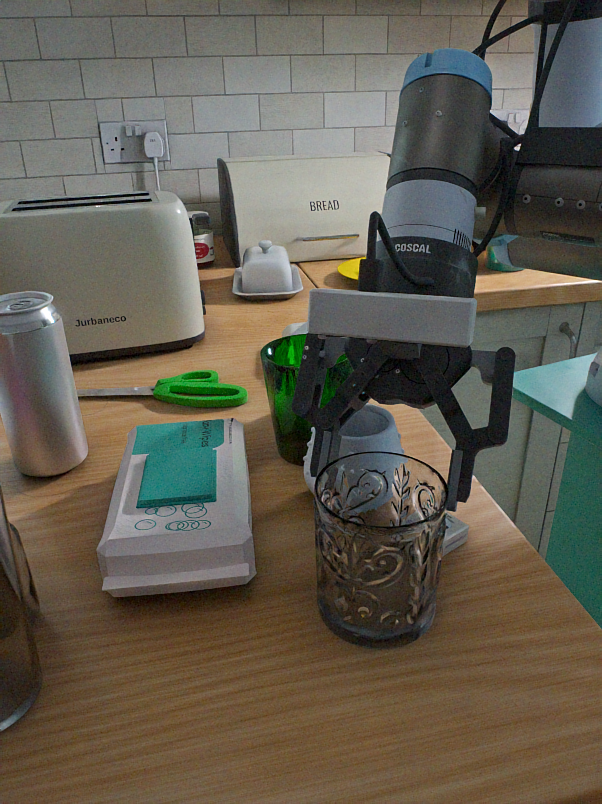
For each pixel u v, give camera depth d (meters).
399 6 1.375
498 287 1.061
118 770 0.313
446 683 0.355
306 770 0.311
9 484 0.550
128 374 0.764
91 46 1.286
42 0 1.234
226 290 1.082
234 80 1.371
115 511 0.431
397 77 1.440
